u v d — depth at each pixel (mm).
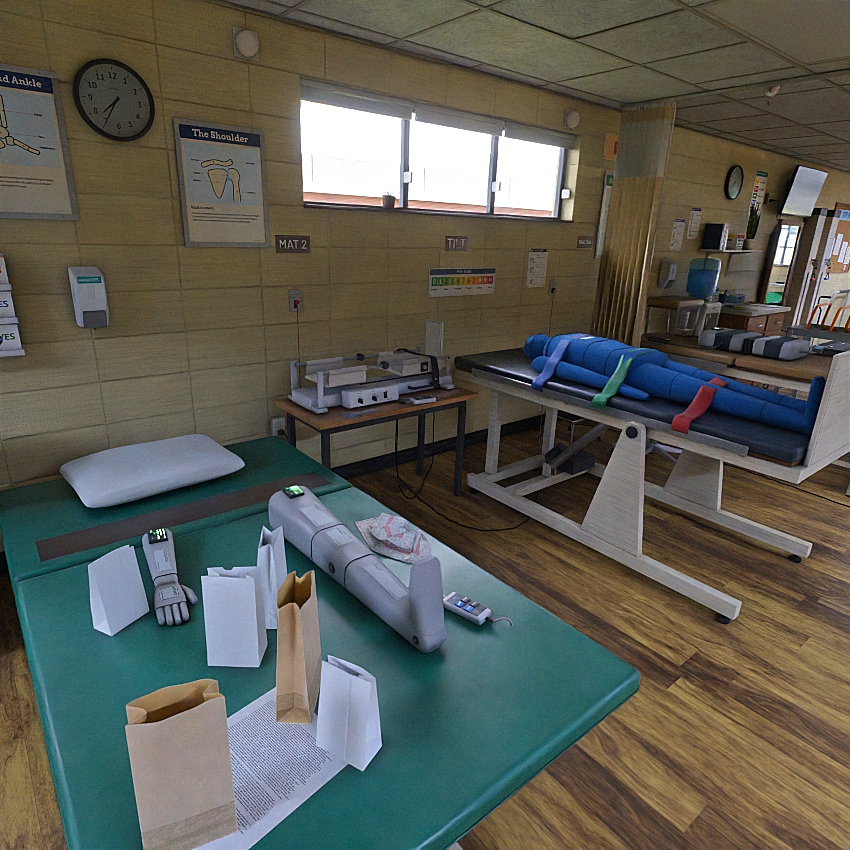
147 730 890
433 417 3636
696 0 2327
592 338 3179
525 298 4286
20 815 1544
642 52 3000
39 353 2452
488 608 1662
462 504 3399
